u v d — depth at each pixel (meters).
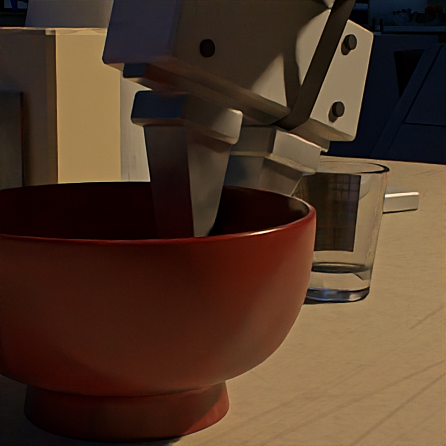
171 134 0.387
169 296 0.305
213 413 0.352
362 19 11.032
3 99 0.492
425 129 1.957
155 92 0.388
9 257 0.307
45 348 0.311
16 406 0.369
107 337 0.306
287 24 0.406
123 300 0.303
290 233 0.327
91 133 0.504
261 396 0.381
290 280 0.331
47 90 0.482
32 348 0.313
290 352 0.433
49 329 0.308
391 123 2.009
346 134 0.435
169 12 0.369
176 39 0.367
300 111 0.413
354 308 0.502
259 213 0.395
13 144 0.492
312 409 0.368
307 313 0.493
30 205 0.401
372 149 4.250
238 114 0.396
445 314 0.493
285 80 0.407
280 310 0.331
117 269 0.301
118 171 0.523
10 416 0.360
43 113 0.485
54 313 0.306
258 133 0.415
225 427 0.351
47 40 0.479
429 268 0.588
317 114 0.422
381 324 0.476
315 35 0.418
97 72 0.504
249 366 0.336
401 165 1.036
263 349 0.335
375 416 0.362
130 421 0.337
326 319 0.483
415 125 1.975
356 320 0.482
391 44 4.182
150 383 0.318
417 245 0.651
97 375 0.314
